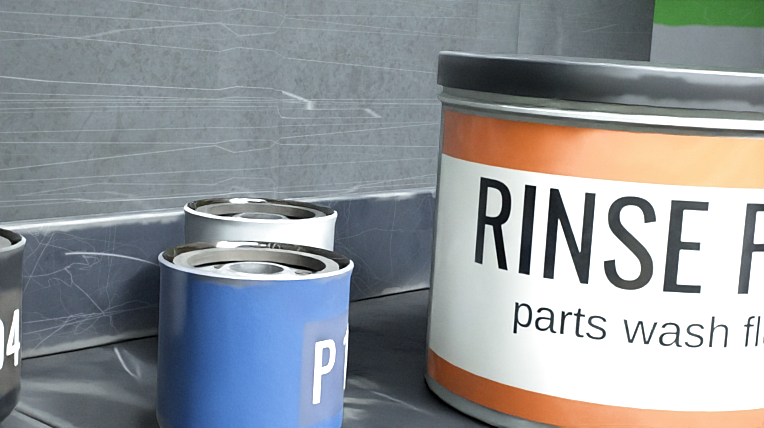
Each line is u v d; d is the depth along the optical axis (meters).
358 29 0.670
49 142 0.536
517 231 0.455
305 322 0.392
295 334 0.391
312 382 0.398
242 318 0.386
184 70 0.586
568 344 0.447
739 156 0.431
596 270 0.440
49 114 0.534
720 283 0.438
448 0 0.722
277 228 0.498
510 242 0.457
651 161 0.431
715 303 0.439
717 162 0.430
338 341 0.408
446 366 0.493
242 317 0.386
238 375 0.388
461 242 0.480
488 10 0.748
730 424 0.448
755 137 0.432
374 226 0.679
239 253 0.438
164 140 0.583
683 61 0.883
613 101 0.429
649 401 0.443
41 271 0.524
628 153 0.432
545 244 0.448
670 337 0.439
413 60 0.707
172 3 0.575
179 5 0.578
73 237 0.534
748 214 0.436
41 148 0.534
